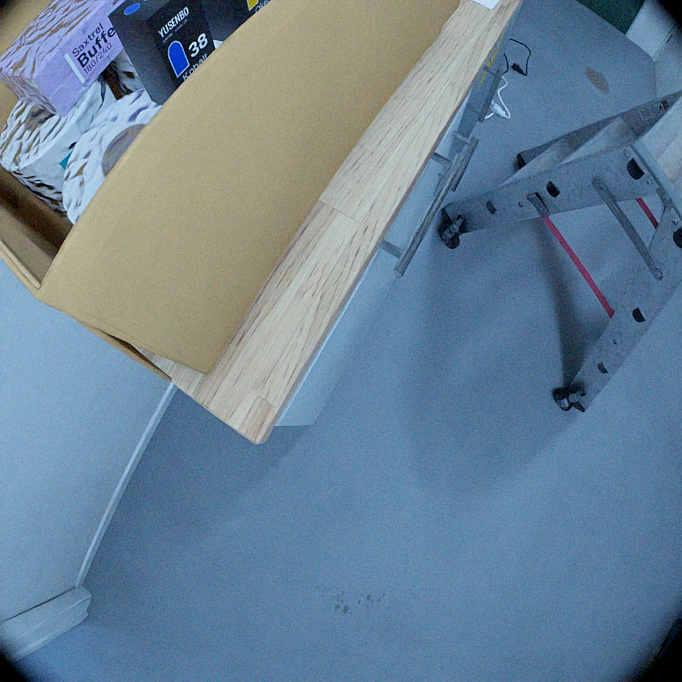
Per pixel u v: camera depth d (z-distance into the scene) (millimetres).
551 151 1011
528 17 1519
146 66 178
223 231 191
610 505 1076
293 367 291
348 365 1195
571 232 1267
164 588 1062
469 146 619
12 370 508
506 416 1153
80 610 977
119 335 161
